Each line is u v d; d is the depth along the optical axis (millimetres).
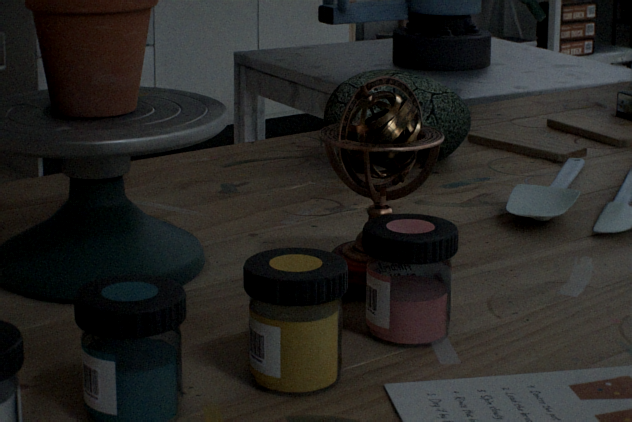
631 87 1636
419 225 827
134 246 918
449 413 720
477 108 1558
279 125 5047
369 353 809
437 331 823
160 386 694
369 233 812
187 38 4609
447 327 854
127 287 707
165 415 701
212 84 4716
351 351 812
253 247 1017
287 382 742
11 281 904
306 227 1071
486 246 1026
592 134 1399
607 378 767
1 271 915
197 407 729
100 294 696
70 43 884
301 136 1400
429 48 1927
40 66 4265
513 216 1109
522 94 1784
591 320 868
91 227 921
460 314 878
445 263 845
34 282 890
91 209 928
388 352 811
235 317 868
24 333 833
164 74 4578
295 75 1916
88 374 693
